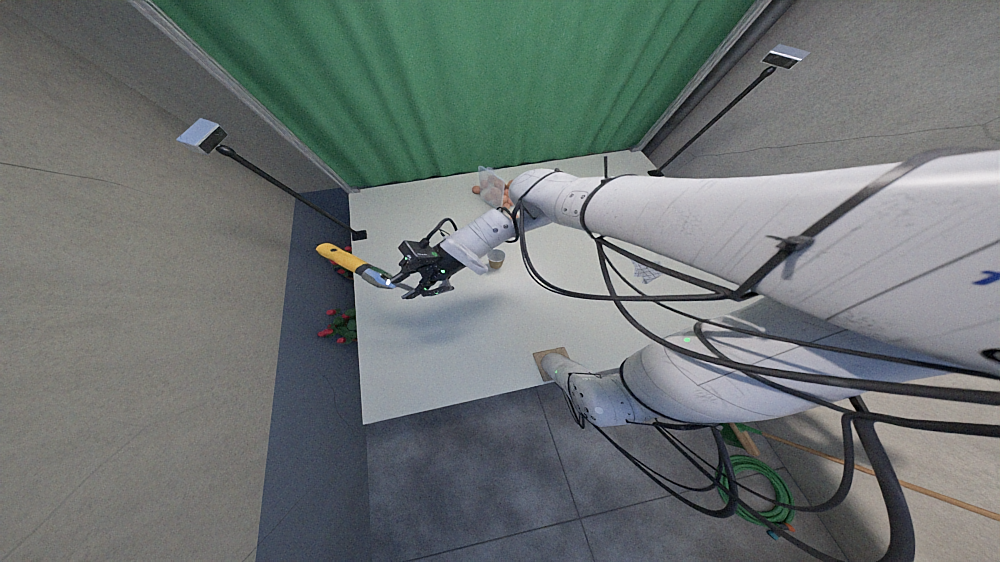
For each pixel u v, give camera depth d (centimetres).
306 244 113.4
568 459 110.1
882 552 84.1
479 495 104.7
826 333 11.4
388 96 59.9
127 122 60.7
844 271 6.8
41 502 36.7
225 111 73.7
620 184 15.0
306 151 68.2
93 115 54.9
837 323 7.7
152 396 51.1
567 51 57.4
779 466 108.2
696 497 103.7
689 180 11.0
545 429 115.5
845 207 6.4
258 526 62.6
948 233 5.2
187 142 35.4
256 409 70.5
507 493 104.9
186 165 71.4
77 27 51.5
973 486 62.4
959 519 66.1
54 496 37.8
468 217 85.1
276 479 70.2
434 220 84.7
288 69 50.3
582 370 42.9
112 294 49.8
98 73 58.0
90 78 56.3
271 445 71.7
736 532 98.6
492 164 94.9
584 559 95.5
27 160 44.5
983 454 59.7
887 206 5.9
